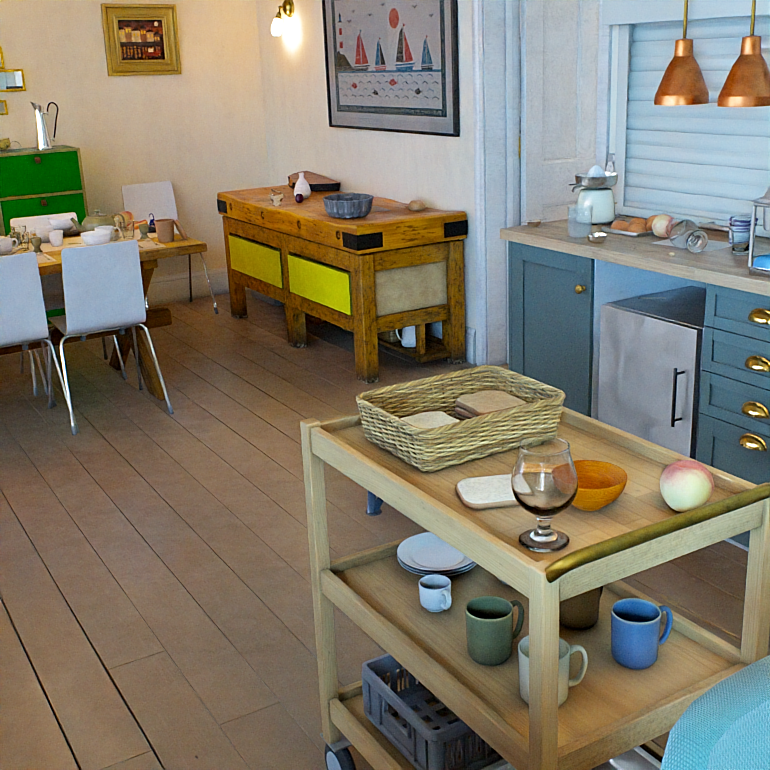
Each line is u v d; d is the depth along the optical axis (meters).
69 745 2.479
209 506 3.752
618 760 1.945
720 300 3.078
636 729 1.571
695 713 1.010
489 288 5.120
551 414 1.886
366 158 5.908
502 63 4.824
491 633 1.728
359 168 6.003
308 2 6.148
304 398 4.895
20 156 5.907
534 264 3.826
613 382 3.576
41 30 6.149
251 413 4.719
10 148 6.226
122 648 2.863
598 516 1.596
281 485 3.909
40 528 3.632
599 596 1.848
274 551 3.390
